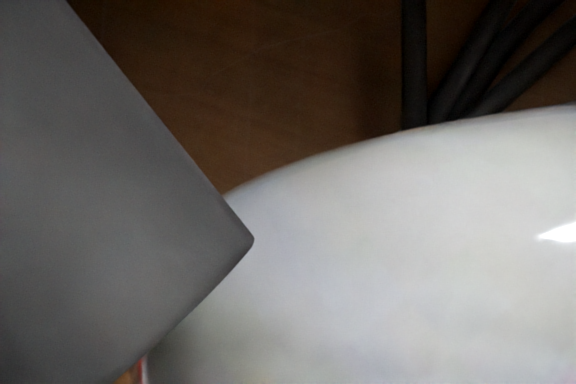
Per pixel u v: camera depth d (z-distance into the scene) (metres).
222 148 0.211
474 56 0.196
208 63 0.215
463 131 0.099
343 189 0.097
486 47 0.196
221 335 0.099
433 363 0.093
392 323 0.093
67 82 0.051
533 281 0.092
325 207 0.096
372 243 0.094
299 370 0.096
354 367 0.094
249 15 0.215
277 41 0.213
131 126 0.052
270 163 0.209
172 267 0.051
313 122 0.209
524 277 0.092
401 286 0.093
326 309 0.094
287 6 0.214
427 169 0.096
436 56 0.208
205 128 0.212
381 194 0.095
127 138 0.052
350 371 0.094
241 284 0.098
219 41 0.215
